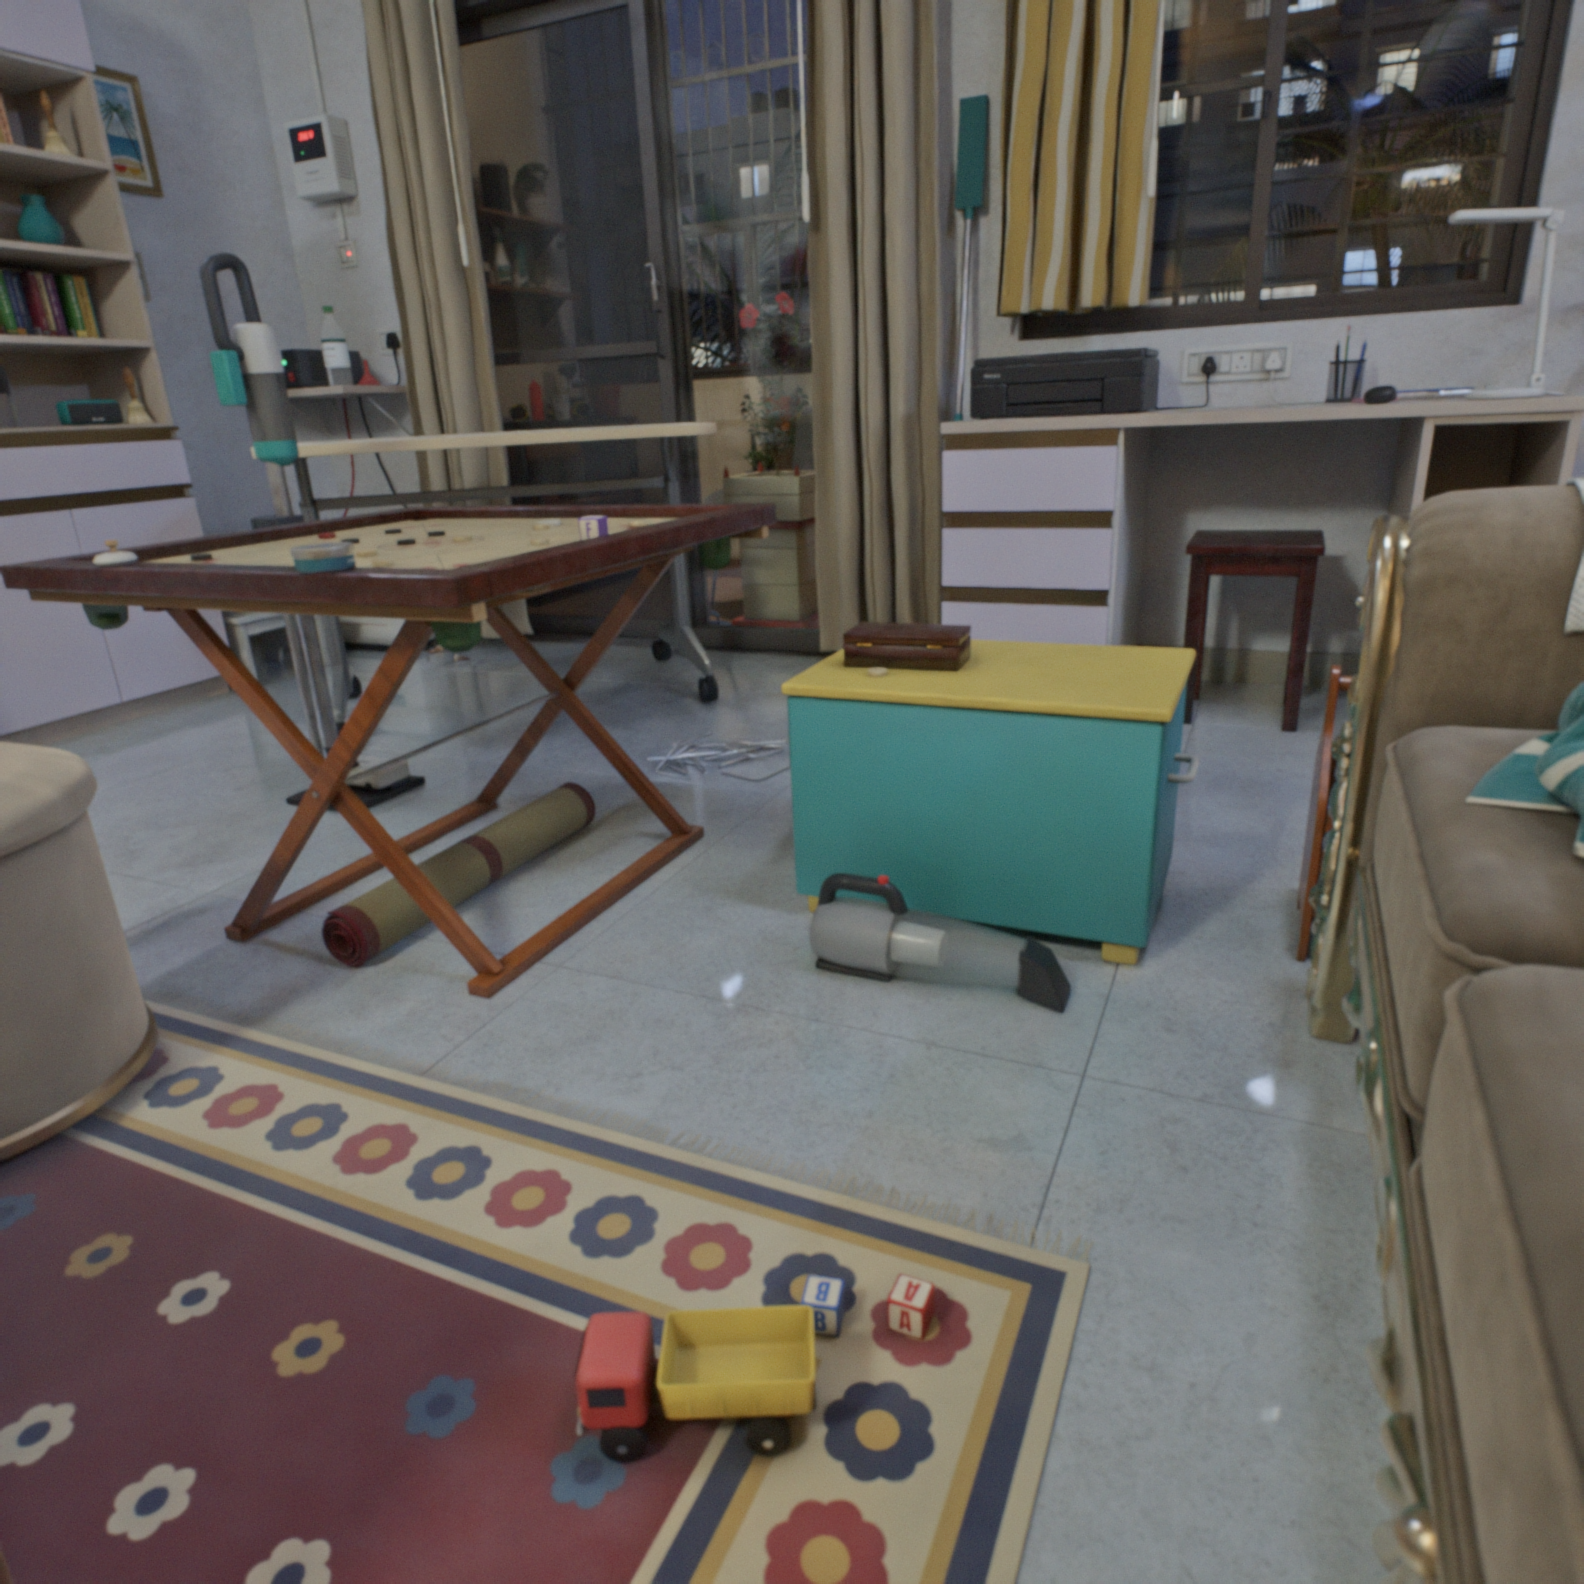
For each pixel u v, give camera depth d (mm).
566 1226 1099
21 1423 908
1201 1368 910
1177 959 1564
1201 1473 822
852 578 3179
